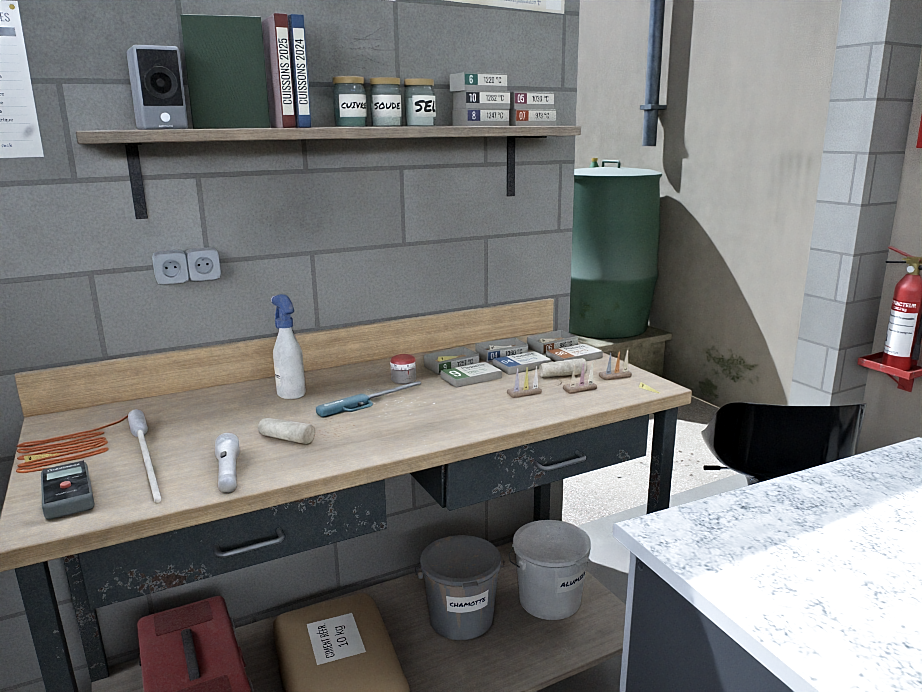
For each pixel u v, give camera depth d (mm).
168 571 1167
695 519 1186
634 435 1606
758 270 3477
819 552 1087
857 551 1088
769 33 3213
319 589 2003
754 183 3419
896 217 2820
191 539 1171
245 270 1669
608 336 3881
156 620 1635
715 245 3702
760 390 3577
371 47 1668
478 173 1891
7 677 1653
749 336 3590
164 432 1422
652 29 3725
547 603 1872
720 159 3585
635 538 1133
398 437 1390
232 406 1555
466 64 1792
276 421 1377
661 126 3922
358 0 1625
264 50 1505
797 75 3120
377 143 1738
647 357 3994
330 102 1658
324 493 1242
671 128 3856
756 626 927
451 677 1698
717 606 967
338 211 1737
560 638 1826
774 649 884
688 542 1120
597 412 1504
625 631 1199
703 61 3584
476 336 1993
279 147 1630
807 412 1659
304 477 1232
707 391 3910
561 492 2351
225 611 1672
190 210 1576
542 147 1963
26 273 1456
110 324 1559
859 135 2665
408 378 1682
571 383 1613
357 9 1630
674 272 4005
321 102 1648
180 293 1613
